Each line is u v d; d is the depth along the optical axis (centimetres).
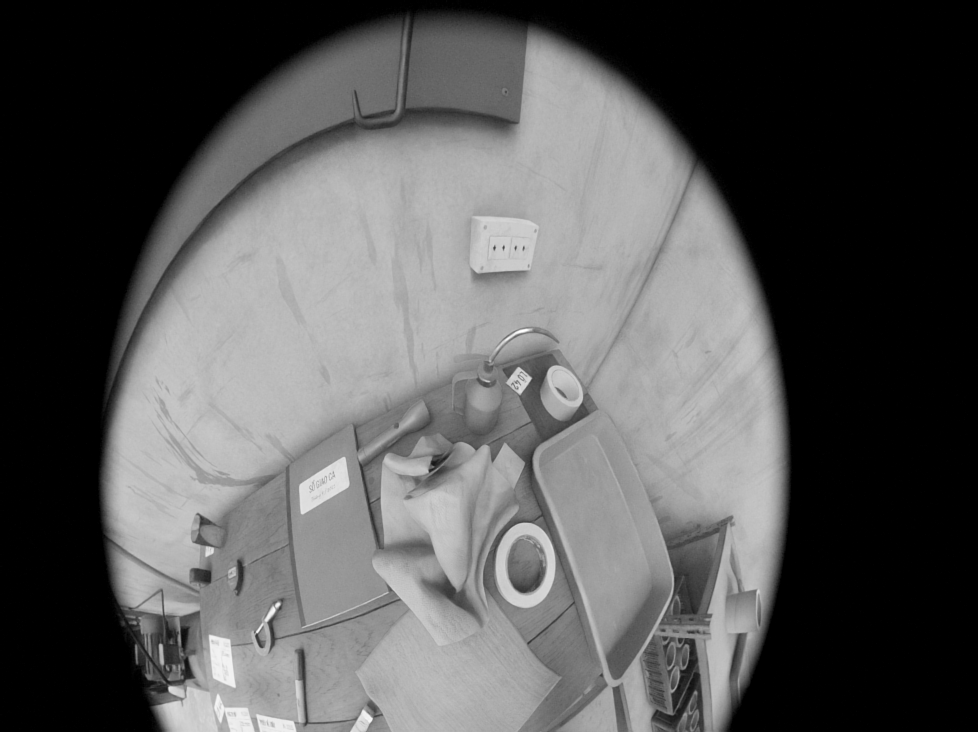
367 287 24.1
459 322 36.1
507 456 38.0
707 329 20.5
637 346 52.7
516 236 22.4
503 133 11.6
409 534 33.7
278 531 34.0
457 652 26.7
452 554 25.4
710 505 29.8
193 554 36.8
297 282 18.0
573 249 28.2
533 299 37.1
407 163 13.3
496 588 30.5
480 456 26.1
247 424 27.0
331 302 22.9
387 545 33.2
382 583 30.0
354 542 32.3
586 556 30.8
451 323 35.6
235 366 19.0
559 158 13.8
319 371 30.0
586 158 12.7
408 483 35.1
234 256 10.0
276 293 17.1
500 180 17.1
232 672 20.4
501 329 41.4
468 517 26.8
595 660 22.4
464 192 18.0
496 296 34.1
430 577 26.0
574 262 30.9
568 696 22.2
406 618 29.2
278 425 32.1
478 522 30.6
